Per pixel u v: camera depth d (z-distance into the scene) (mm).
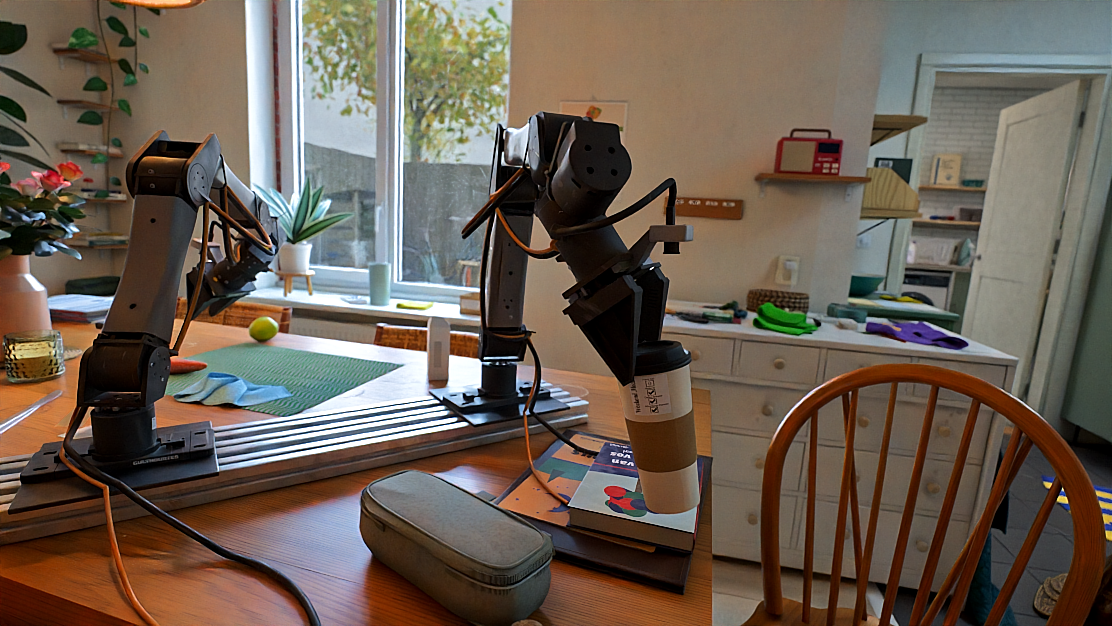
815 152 2053
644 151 2309
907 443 1643
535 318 2535
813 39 2100
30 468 608
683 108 2247
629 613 519
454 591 484
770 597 963
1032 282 3327
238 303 1829
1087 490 709
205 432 737
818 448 1705
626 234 2380
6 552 547
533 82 2370
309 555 577
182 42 2738
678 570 570
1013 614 1647
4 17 2456
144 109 2852
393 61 2701
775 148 2191
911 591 1746
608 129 493
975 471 1611
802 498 1741
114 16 2807
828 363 1641
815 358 1647
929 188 5447
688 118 2249
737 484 1782
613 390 1217
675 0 2190
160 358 675
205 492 660
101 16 2826
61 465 620
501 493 733
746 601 1661
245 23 2642
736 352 1699
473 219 661
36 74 2606
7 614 543
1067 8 2885
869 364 1615
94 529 596
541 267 2490
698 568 594
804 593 951
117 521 612
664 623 508
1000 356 1537
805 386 1667
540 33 2331
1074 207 3060
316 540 604
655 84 2258
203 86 2748
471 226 664
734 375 1711
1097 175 2957
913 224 5636
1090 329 3016
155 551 566
